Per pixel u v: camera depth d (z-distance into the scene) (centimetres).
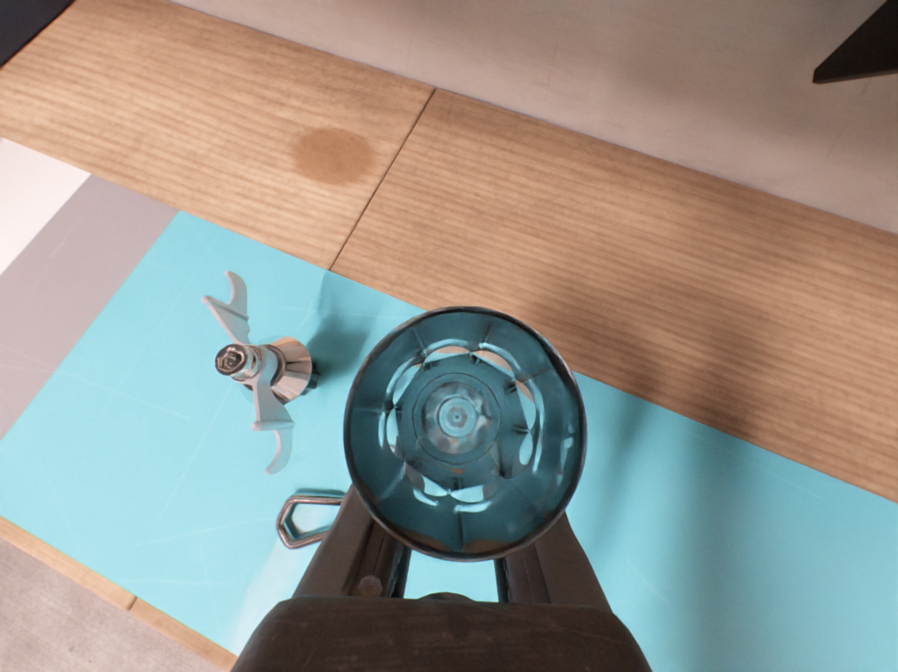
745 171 28.1
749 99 23.5
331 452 22.5
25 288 26.2
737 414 23.1
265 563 20.7
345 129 30.7
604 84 26.4
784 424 22.9
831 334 24.8
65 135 30.7
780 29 19.8
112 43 34.2
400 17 28.1
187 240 27.3
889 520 21.1
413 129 30.7
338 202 28.4
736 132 25.7
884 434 22.7
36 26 34.3
